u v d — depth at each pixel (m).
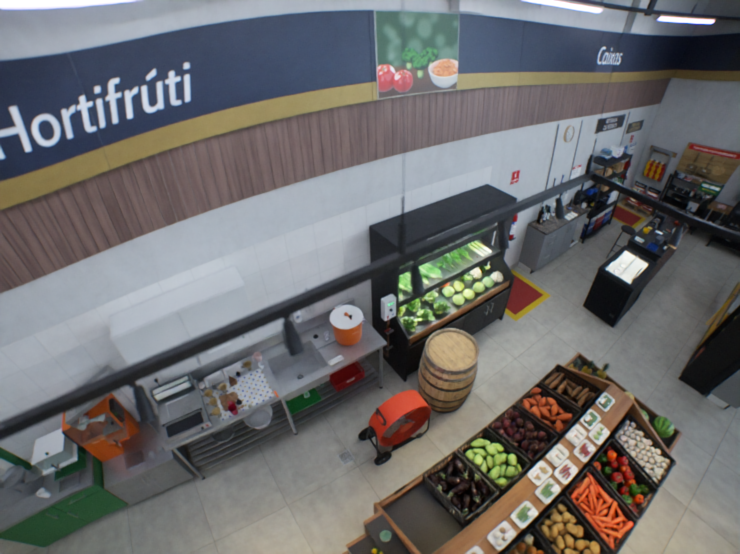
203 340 1.506
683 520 2.737
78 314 2.507
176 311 2.692
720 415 3.484
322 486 3.448
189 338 2.880
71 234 2.183
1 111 1.590
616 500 2.254
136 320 2.624
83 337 2.621
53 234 2.103
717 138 6.022
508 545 2.171
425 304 4.528
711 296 5.118
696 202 6.521
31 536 2.626
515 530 2.073
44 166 1.846
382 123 3.154
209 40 2.020
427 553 2.226
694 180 6.343
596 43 4.147
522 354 4.630
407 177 3.689
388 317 3.916
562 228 5.658
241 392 3.416
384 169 3.474
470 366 3.539
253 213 2.977
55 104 1.716
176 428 2.978
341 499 3.326
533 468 2.401
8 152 1.697
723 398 3.515
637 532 2.703
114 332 2.522
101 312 2.621
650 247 4.917
